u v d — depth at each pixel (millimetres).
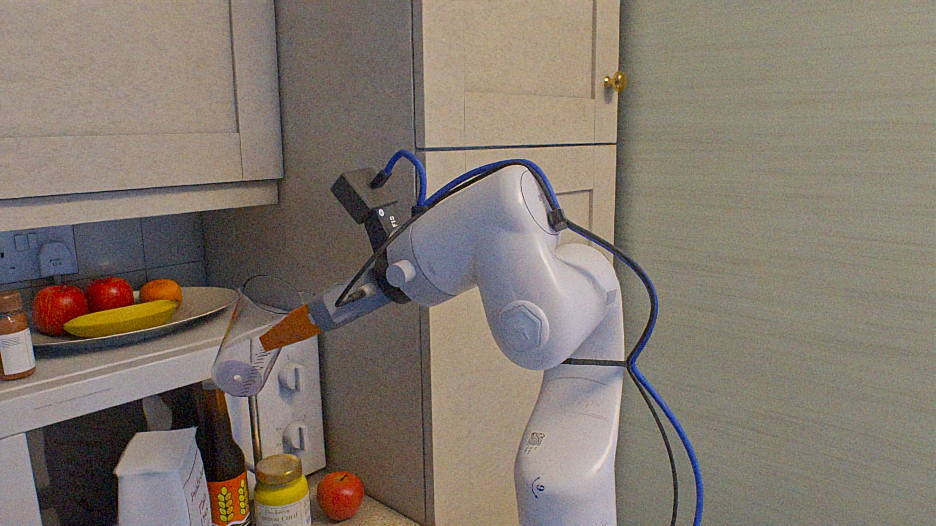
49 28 763
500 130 898
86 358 832
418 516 923
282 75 983
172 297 1004
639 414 1198
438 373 869
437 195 544
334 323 550
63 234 1064
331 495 902
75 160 798
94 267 1109
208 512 784
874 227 891
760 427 1046
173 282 1021
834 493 981
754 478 1066
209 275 1254
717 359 1080
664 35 1055
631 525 1247
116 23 818
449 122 825
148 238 1171
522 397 1028
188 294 1081
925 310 863
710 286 1069
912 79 832
